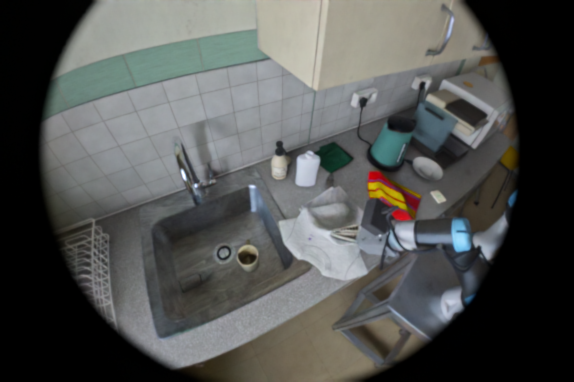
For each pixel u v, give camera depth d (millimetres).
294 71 502
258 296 598
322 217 763
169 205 822
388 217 409
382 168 952
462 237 325
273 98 805
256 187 890
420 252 364
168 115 654
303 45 434
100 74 491
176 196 853
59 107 476
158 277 636
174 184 847
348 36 393
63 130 513
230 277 789
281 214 797
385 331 1173
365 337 1159
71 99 485
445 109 931
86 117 531
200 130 745
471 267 339
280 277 640
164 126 671
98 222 754
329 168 961
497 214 1727
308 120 977
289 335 1186
